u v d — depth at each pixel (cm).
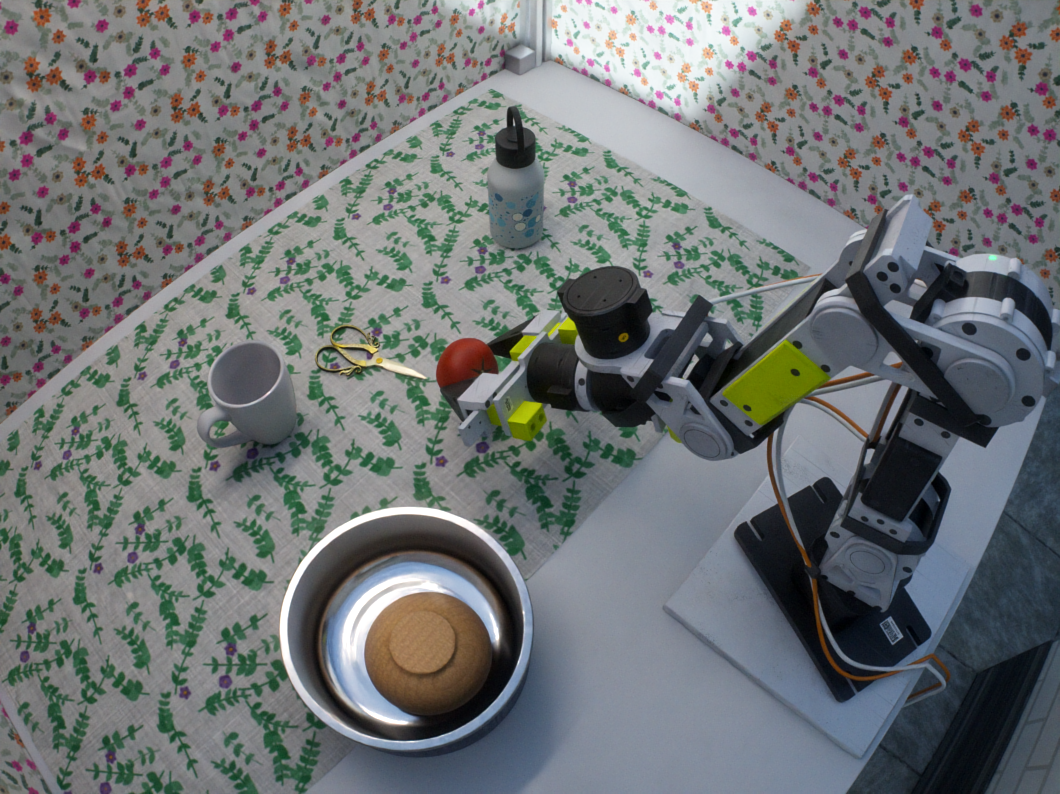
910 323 35.5
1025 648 143.3
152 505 73.2
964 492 72.5
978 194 78.1
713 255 92.3
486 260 92.0
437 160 103.5
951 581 65.5
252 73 81.6
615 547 70.7
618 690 62.8
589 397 62.9
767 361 45.0
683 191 99.3
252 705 61.6
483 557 65.1
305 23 82.6
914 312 38.9
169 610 66.7
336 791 57.4
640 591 68.1
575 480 74.8
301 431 78.4
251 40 78.2
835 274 44.0
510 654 62.6
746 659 62.7
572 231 94.8
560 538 71.3
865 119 84.4
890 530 48.5
